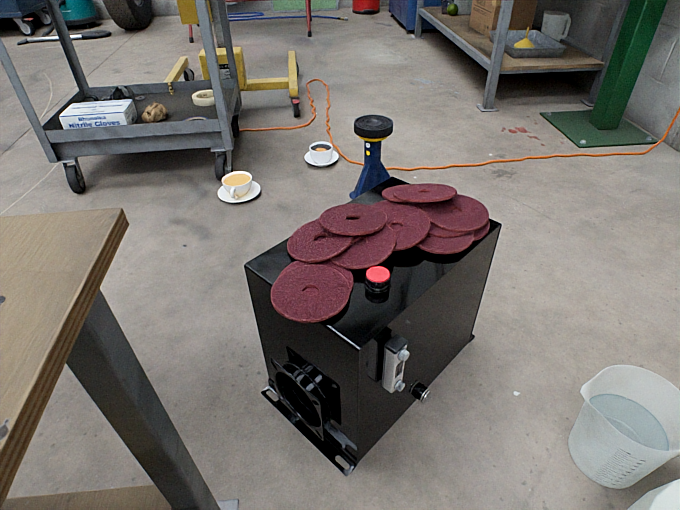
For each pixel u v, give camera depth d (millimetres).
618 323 1022
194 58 2807
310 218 1377
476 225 721
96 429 835
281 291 624
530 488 740
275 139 1830
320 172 1604
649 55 1802
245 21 3651
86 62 2806
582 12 2204
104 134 1395
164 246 1278
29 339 246
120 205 1454
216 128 1425
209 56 1278
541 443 801
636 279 1138
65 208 1447
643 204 1413
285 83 2003
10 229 331
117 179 1592
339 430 748
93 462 784
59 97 2297
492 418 842
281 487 749
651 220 1343
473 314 900
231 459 788
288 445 807
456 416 847
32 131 1954
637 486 736
